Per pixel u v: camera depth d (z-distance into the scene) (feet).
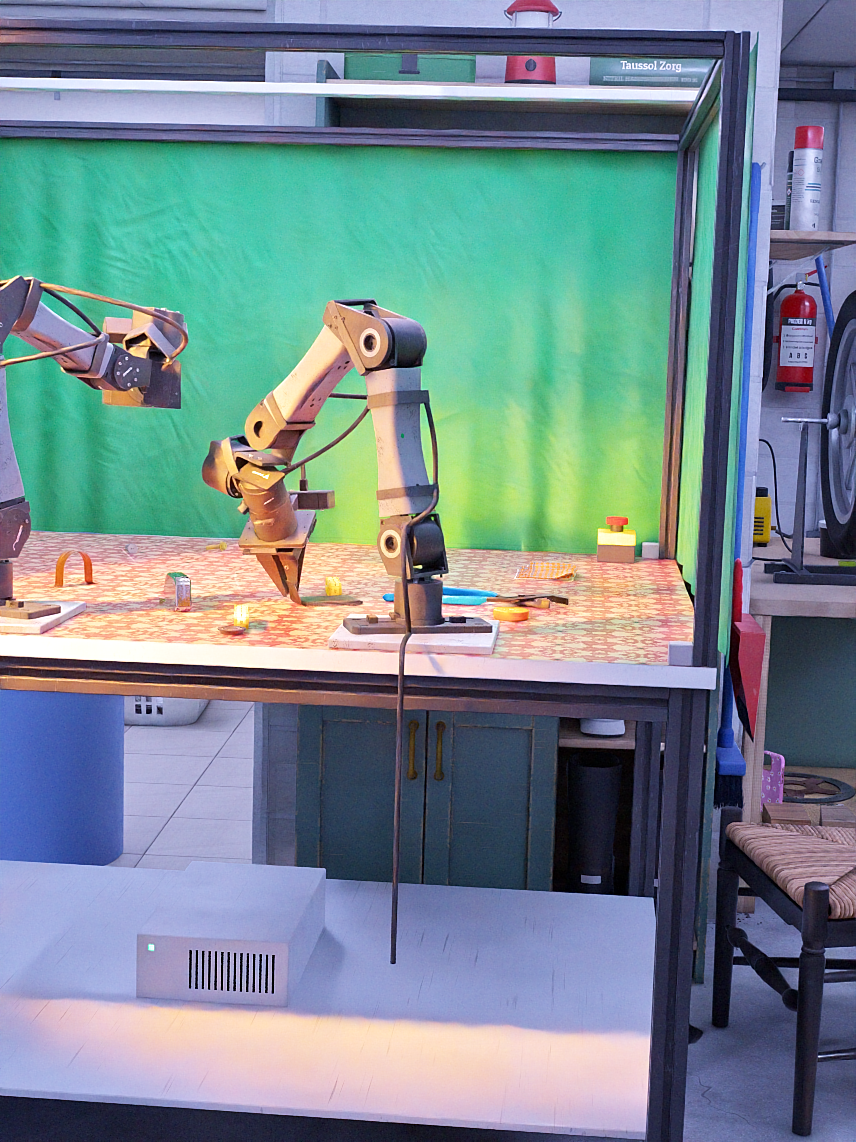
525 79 11.351
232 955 8.929
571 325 10.683
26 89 9.257
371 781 11.464
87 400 11.035
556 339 10.726
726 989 10.801
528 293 10.683
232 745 17.767
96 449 11.048
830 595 12.970
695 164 12.090
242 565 9.823
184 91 9.142
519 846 11.471
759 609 12.706
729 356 7.011
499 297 10.714
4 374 7.621
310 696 7.381
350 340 7.595
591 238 10.592
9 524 7.706
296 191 10.732
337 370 7.824
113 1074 8.079
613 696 7.269
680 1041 7.437
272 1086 8.003
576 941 10.048
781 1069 10.253
